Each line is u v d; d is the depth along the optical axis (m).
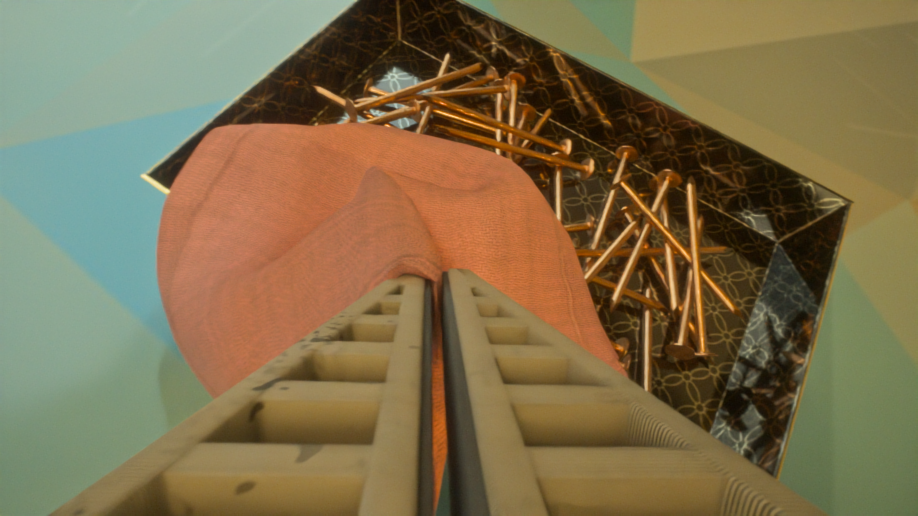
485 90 0.206
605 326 0.180
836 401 0.182
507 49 0.212
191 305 0.130
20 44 0.217
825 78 0.263
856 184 0.231
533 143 0.214
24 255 0.175
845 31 0.284
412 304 0.071
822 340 0.193
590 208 0.202
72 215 0.183
